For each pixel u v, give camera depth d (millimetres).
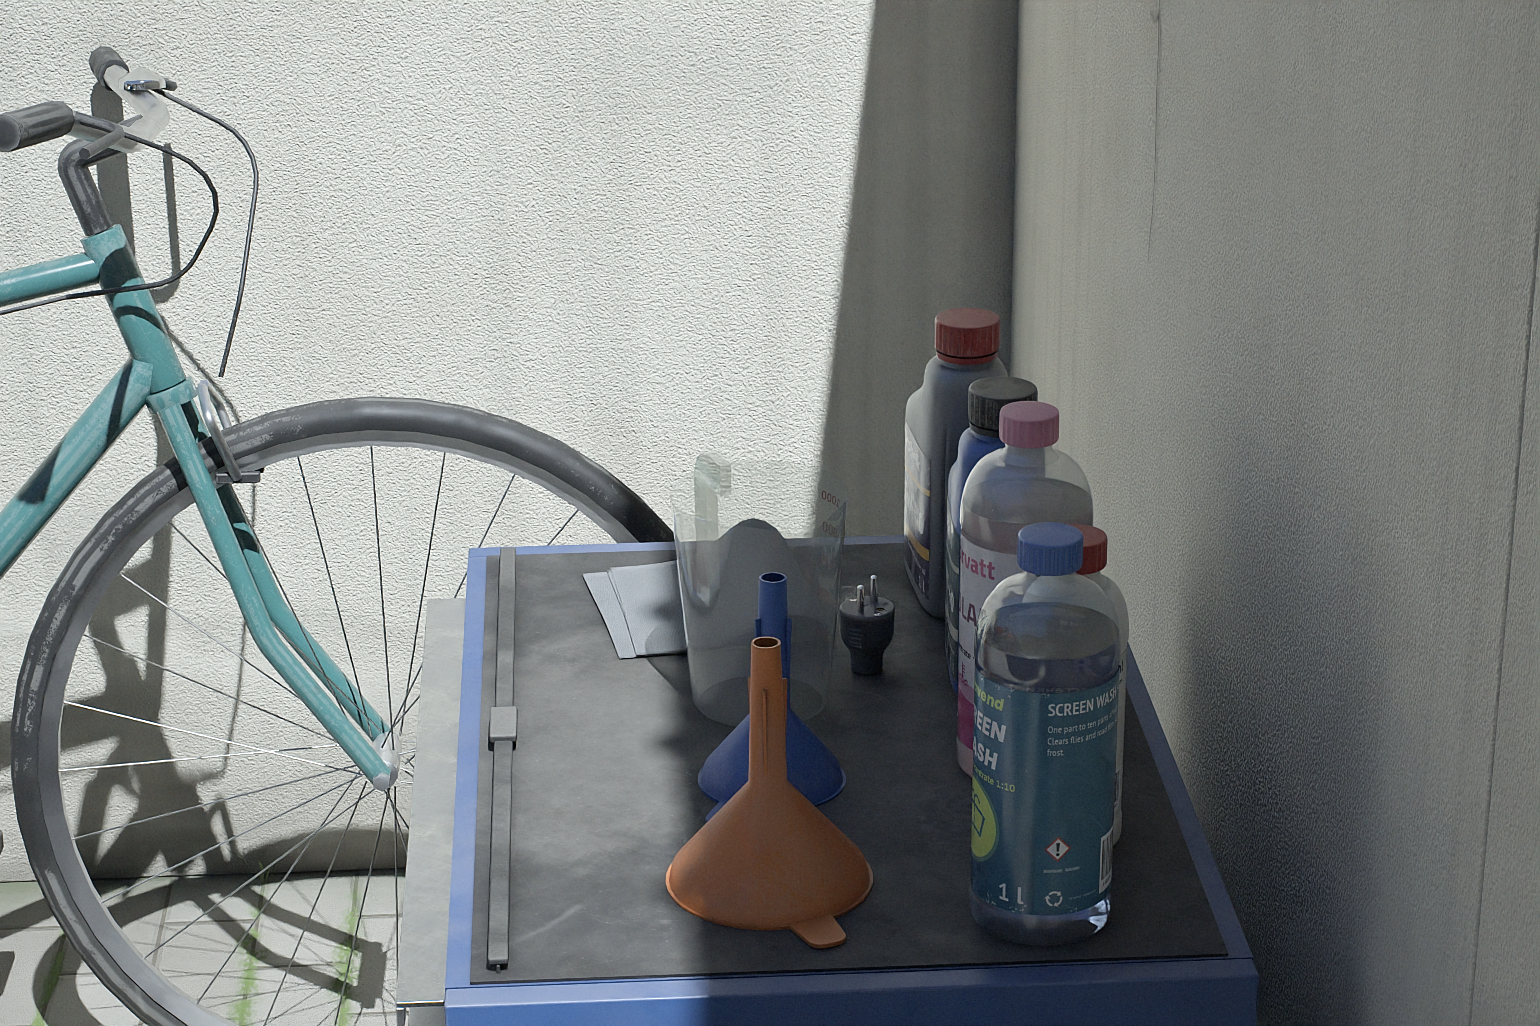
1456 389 1672
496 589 2368
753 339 3373
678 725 2160
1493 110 1590
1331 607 1967
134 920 3478
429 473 3406
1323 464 1977
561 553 2429
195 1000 3115
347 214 3296
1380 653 1849
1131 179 2627
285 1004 3318
